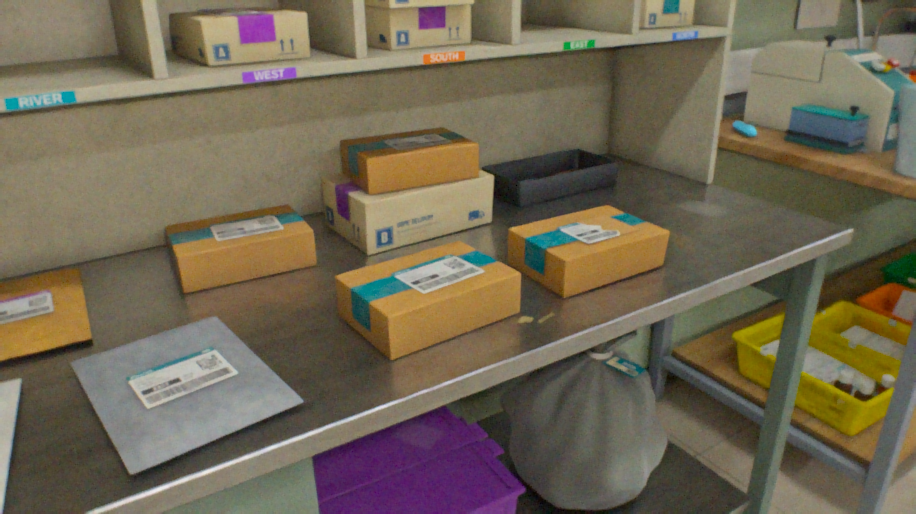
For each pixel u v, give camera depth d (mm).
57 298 929
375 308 811
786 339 1298
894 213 2707
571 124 1555
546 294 968
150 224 1122
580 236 1004
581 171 1352
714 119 1366
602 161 1442
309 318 910
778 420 1355
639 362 2067
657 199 1336
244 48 875
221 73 822
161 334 837
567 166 1501
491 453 1262
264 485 698
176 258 965
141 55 828
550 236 1006
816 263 1213
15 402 724
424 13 997
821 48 1570
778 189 2173
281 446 675
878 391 1729
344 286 873
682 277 1014
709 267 1045
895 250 2829
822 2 1964
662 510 1426
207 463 648
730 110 1852
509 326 886
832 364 1828
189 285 976
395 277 883
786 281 1291
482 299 868
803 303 1250
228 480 654
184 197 1138
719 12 1299
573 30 1239
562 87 1504
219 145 1142
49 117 990
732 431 1956
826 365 1824
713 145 1386
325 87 1209
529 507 1441
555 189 1330
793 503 1690
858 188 2469
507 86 1423
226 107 1127
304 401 739
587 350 1396
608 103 1596
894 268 2314
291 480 715
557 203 1319
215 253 979
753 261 1063
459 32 1041
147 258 1097
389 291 847
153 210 1117
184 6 1041
